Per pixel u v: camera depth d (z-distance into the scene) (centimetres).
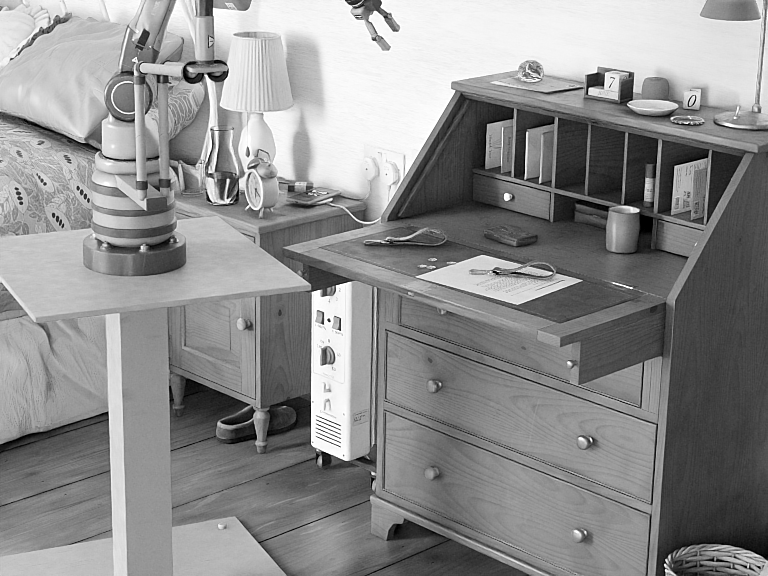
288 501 425.9
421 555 399.3
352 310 414.6
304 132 472.3
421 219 387.3
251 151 461.5
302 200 448.5
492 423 374.4
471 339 373.9
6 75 480.7
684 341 337.5
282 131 478.8
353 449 425.9
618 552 355.5
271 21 473.0
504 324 322.7
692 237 360.1
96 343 469.0
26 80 472.9
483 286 340.9
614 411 348.3
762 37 352.5
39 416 459.9
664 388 338.1
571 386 355.5
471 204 400.4
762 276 351.8
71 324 462.7
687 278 333.3
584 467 357.6
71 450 453.5
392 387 395.2
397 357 392.0
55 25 506.9
